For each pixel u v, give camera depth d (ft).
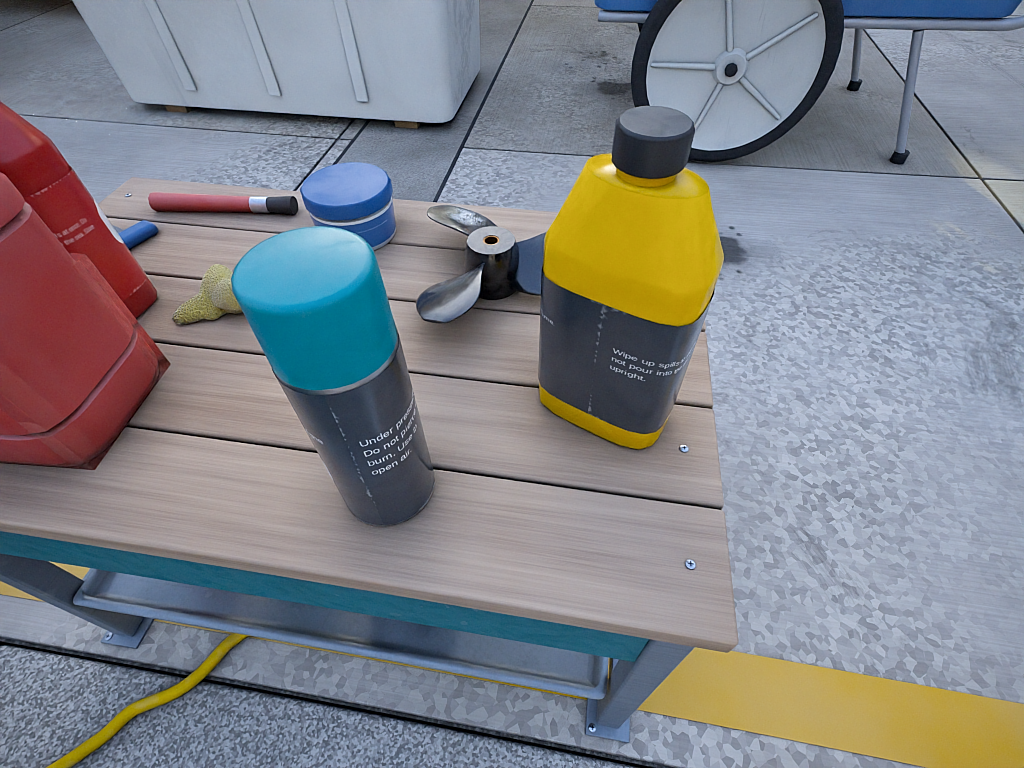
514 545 1.170
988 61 6.732
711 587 1.105
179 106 6.062
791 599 2.480
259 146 5.554
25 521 1.228
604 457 1.316
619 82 6.544
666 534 1.182
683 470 1.289
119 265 1.573
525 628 1.330
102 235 1.508
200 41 5.385
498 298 1.709
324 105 5.684
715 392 3.300
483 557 1.153
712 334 3.637
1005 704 2.200
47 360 1.155
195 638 2.406
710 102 4.751
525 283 1.668
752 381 3.355
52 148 1.355
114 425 1.340
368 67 5.299
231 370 1.526
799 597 2.485
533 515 1.216
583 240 0.972
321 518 1.219
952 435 3.068
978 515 2.745
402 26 4.958
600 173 0.917
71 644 2.401
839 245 4.280
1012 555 2.607
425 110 5.540
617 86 6.451
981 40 7.216
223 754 2.124
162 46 5.491
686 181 0.891
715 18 4.308
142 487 1.280
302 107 5.743
